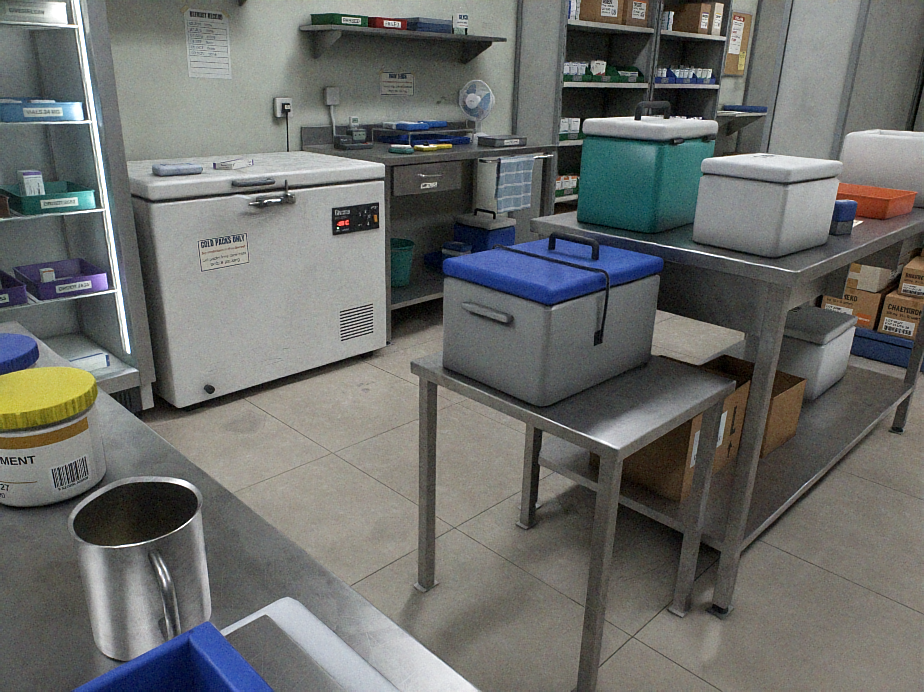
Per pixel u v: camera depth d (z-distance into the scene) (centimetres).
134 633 48.8
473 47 408.1
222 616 54.2
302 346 301.6
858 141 230.9
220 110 323.8
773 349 153.9
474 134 405.7
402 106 394.7
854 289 348.2
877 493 234.5
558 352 141.1
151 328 268.8
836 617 179.5
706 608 181.4
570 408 143.4
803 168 151.7
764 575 194.1
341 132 369.5
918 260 348.6
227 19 315.0
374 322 326.2
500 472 240.7
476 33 418.3
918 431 277.3
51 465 65.9
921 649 170.1
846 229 181.3
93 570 47.3
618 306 151.7
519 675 159.6
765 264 150.1
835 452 217.6
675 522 182.2
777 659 166.0
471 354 153.5
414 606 179.3
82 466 68.2
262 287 280.6
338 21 328.9
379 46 374.0
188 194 249.8
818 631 174.8
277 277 284.2
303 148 356.5
